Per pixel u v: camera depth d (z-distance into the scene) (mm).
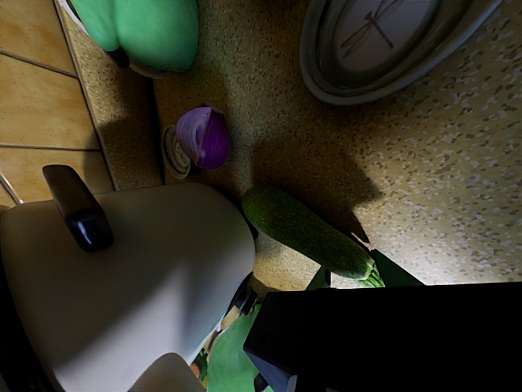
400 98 92
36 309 61
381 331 54
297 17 108
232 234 160
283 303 103
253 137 162
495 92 73
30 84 168
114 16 112
